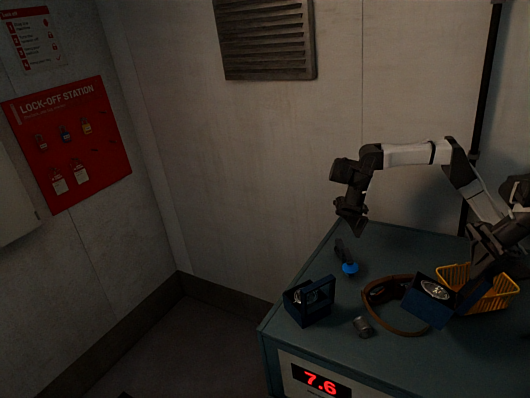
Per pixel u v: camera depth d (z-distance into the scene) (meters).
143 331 2.439
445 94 1.199
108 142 1.981
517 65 1.066
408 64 1.214
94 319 2.104
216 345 2.304
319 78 1.397
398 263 1.255
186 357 2.256
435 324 0.865
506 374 0.873
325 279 0.998
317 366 1.014
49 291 1.852
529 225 0.781
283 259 1.987
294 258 1.939
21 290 1.735
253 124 1.662
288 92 1.493
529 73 1.060
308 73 1.357
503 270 0.855
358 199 1.131
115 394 2.100
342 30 1.271
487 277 0.810
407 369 0.917
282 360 1.093
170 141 2.011
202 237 2.280
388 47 1.221
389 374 0.911
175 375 2.156
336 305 1.128
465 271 1.104
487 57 1.057
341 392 1.012
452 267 1.204
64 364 1.989
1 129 1.559
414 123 1.293
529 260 1.186
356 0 1.204
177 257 2.546
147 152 2.164
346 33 1.269
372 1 1.182
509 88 1.102
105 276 2.120
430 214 1.424
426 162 1.055
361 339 1.010
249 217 1.970
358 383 0.955
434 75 1.190
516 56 1.057
